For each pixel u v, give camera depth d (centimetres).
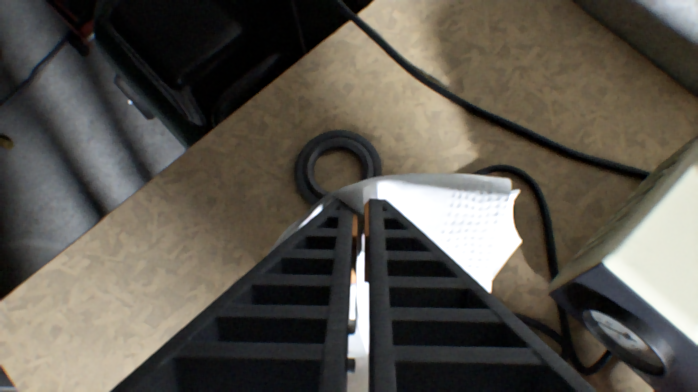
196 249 45.2
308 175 45.9
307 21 110.1
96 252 45.5
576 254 42.0
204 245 45.3
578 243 44.1
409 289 9.8
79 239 45.9
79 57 150.8
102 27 118.2
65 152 142.0
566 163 46.2
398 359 7.9
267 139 48.0
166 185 47.1
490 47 50.0
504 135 47.2
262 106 49.1
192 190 46.9
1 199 138.6
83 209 136.9
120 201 137.1
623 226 32.3
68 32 153.5
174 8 91.5
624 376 40.8
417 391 8.1
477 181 15.0
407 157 47.0
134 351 42.9
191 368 8.0
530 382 8.0
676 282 30.5
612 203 45.0
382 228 12.1
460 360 7.9
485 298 9.4
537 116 47.6
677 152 38.3
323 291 9.8
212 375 8.0
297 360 7.9
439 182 14.8
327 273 10.9
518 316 41.9
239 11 92.1
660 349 32.1
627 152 46.3
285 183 46.7
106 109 145.4
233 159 47.6
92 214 136.4
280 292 9.9
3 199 138.6
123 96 146.4
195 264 44.8
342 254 10.9
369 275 10.4
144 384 7.4
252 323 8.9
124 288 44.5
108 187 138.4
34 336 43.6
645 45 48.6
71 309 44.1
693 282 30.5
